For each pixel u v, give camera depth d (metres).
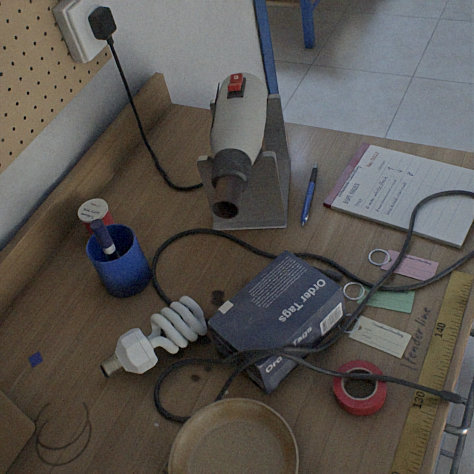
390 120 2.360
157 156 1.087
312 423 0.710
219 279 0.876
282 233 0.913
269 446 0.696
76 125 1.004
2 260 0.884
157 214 0.989
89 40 0.910
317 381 0.744
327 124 2.412
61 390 0.801
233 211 0.785
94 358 0.825
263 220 0.932
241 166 0.791
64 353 0.840
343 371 0.725
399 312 0.787
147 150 1.104
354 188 0.936
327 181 0.968
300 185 0.973
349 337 0.775
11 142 0.861
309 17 2.665
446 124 2.287
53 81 0.907
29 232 0.916
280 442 0.694
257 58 1.557
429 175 0.926
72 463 0.731
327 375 0.747
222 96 0.876
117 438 0.742
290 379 0.752
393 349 0.752
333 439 0.693
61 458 0.738
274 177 0.860
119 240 0.895
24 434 0.751
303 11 2.655
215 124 0.844
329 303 0.739
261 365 0.692
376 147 0.988
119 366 0.769
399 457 0.665
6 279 0.895
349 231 0.892
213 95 1.394
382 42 2.717
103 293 0.899
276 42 2.875
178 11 1.193
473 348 1.673
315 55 2.745
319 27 2.893
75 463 0.730
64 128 0.980
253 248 0.895
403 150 0.983
